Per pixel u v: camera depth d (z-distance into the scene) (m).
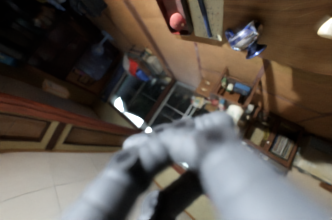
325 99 0.827
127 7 1.404
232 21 0.264
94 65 3.281
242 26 0.258
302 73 0.778
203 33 0.360
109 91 3.701
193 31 0.383
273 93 1.226
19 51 1.831
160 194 0.061
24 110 0.960
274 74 0.996
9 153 0.992
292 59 0.238
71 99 3.497
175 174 2.179
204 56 1.494
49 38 2.082
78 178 1.285
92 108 4.072
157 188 2.119
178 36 0.455
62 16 2.072
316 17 0.162
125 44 2.795
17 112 0.923
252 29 0.199
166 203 0.054
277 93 1.177
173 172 2.209
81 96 3.748
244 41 0.219
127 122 3.159
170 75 3.008
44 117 1.131
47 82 2.090
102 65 3.475
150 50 2.296
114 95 3.727
